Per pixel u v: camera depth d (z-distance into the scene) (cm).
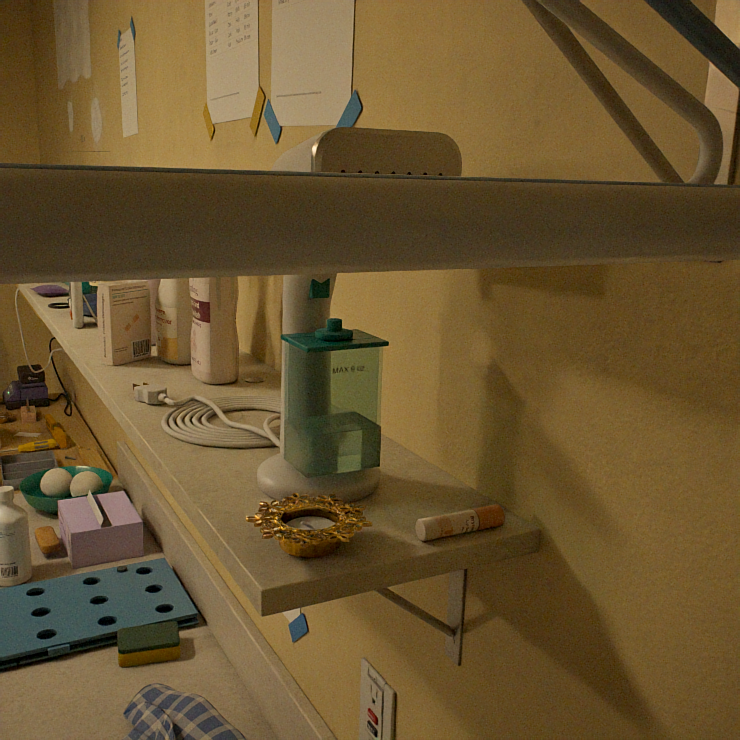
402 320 75.9
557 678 60.3
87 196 6.3
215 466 70.9
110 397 90.9
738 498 45.0
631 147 49.7
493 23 60.4
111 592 144.5
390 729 84.2
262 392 94.8
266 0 98.1
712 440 46.2
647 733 52.7
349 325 85.8
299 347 59.9
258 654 116.2
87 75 203.3
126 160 172.9
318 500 59.5
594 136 52.3
